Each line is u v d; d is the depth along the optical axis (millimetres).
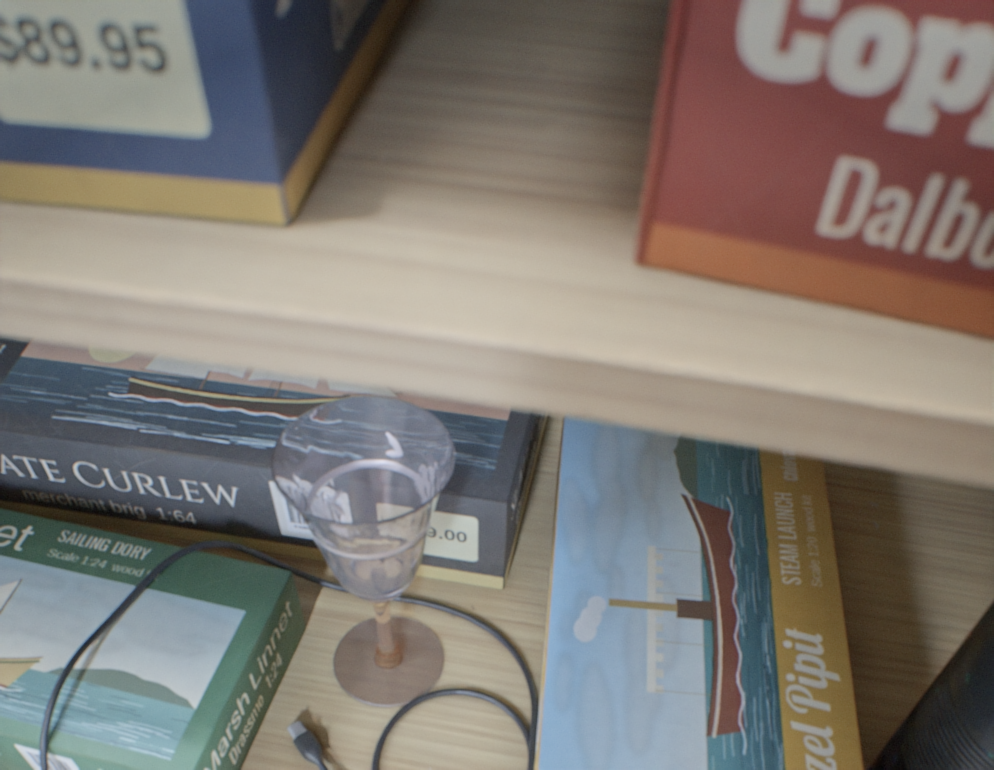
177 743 487
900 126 178
